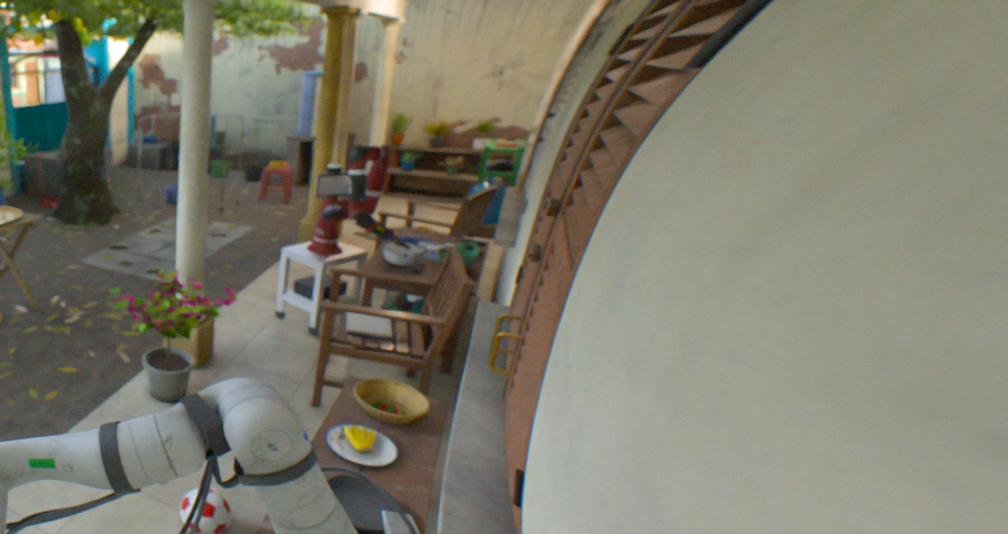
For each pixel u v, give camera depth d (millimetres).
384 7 5117
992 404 258
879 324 292
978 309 269
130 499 2183
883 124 355
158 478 517
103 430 545
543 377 817
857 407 292
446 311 2367
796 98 439
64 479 558
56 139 8142
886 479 283
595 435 534
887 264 301
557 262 976
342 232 5320
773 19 589
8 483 581
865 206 326
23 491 2250
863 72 404
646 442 437
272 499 521
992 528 258
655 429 424
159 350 2918
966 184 298
